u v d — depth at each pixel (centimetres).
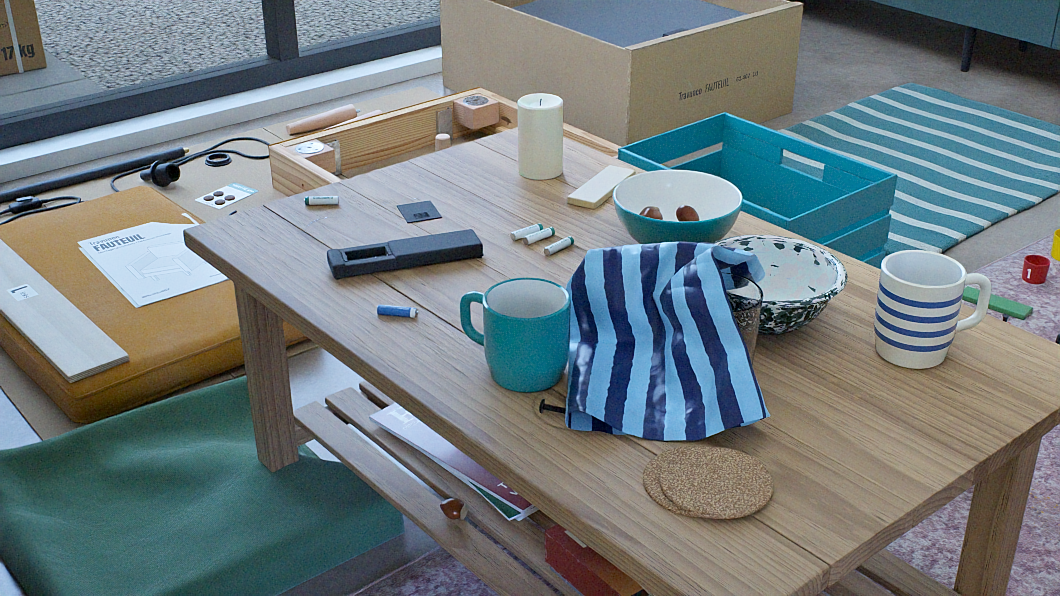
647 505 103.8
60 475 171.7
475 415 115.7
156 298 205.3
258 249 146.7
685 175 149.2
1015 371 121.7
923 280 124.9
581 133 264.1
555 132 161.7
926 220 247.7
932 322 118.9
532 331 114.9
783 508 103.3
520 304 122.6
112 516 166.5
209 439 181.5
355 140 269.2
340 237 149.4
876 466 108.3
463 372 122.4
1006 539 130.6
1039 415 115.0
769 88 293.7
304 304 134.8
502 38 293.9
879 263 222.1
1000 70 329.9
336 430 163.4
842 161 222.1
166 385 190.8
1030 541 162.5
